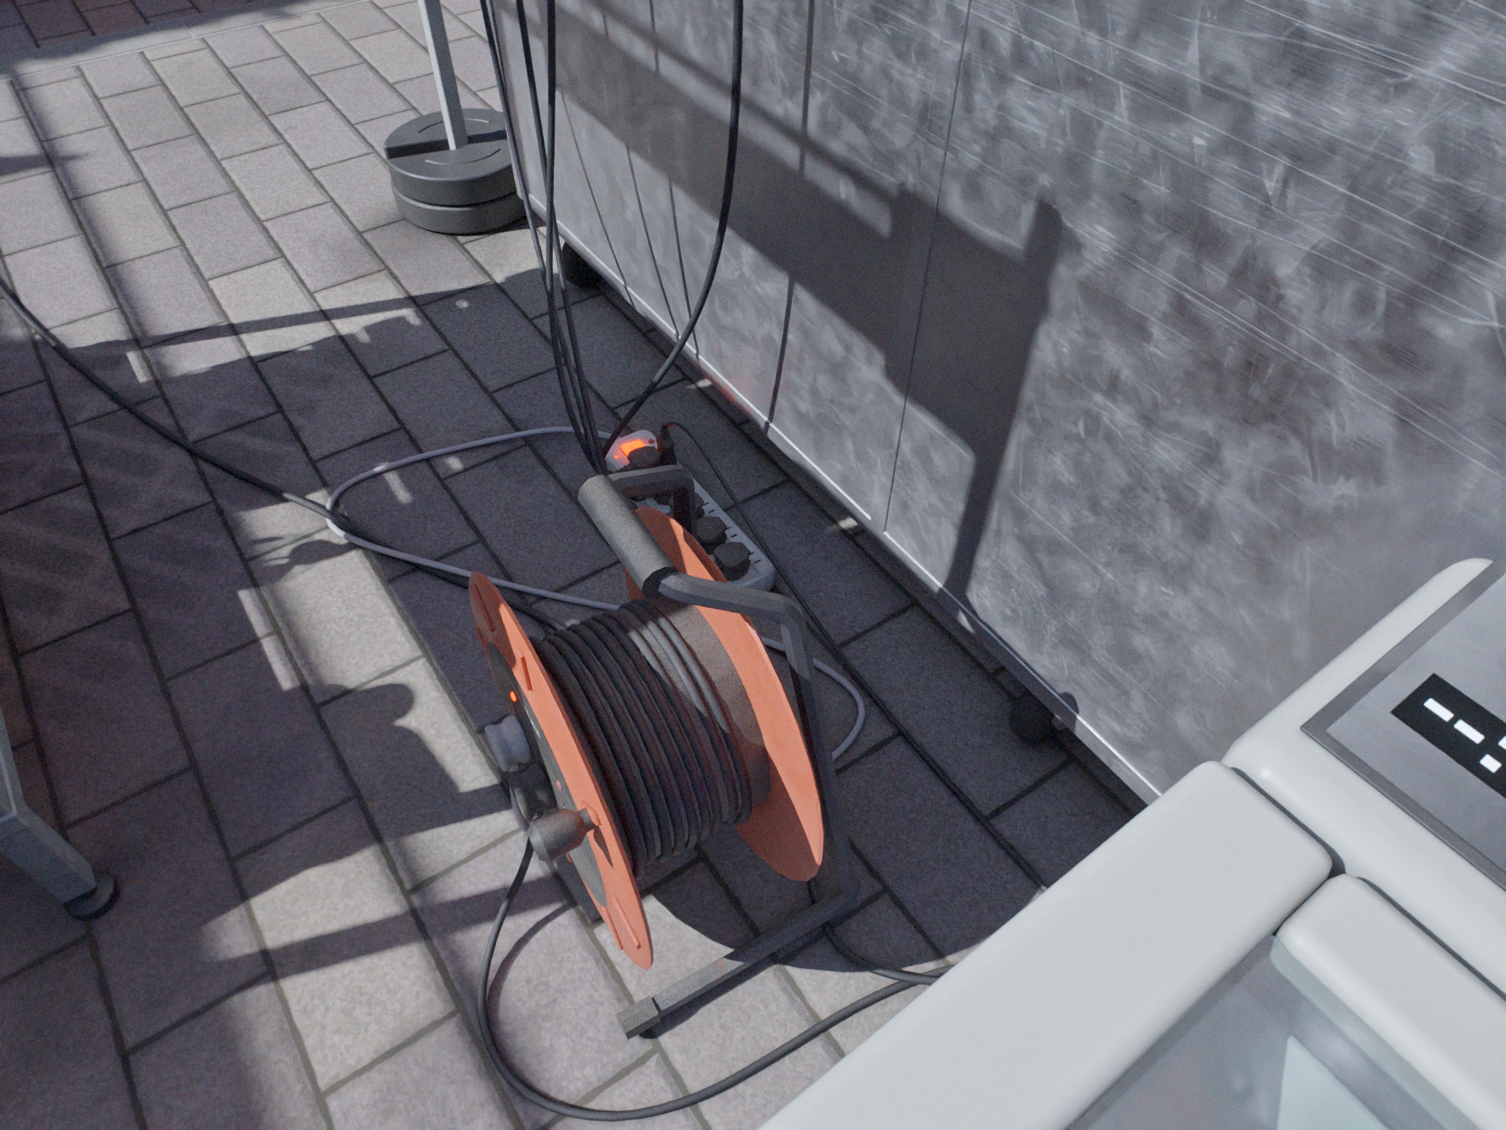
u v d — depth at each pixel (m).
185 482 1.182
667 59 0.918
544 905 0.857
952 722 0.978
